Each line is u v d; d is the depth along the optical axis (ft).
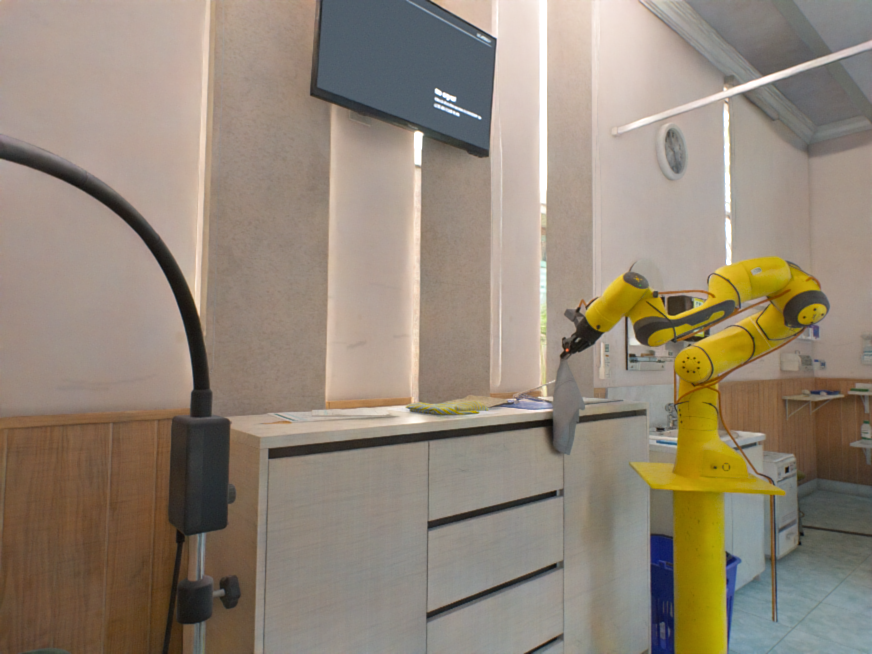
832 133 15.950
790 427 14.566
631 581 6.388
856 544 11.160
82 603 4.113
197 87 4.812
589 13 8.802
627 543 6.357
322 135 5.528
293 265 5.264
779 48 12.078
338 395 5.640
